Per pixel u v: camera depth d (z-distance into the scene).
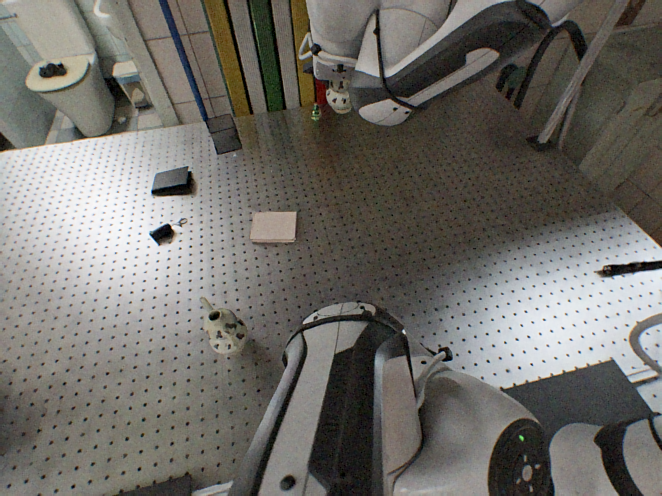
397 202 0.874
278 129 1.079
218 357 0.641
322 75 0.610
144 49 1.004
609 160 1.573
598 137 1.413
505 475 0.216
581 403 0.555
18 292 0.738
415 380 0.321
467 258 0.764
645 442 0.368
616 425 0.424
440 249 0.781
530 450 0.228
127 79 2.567
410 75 0.341
